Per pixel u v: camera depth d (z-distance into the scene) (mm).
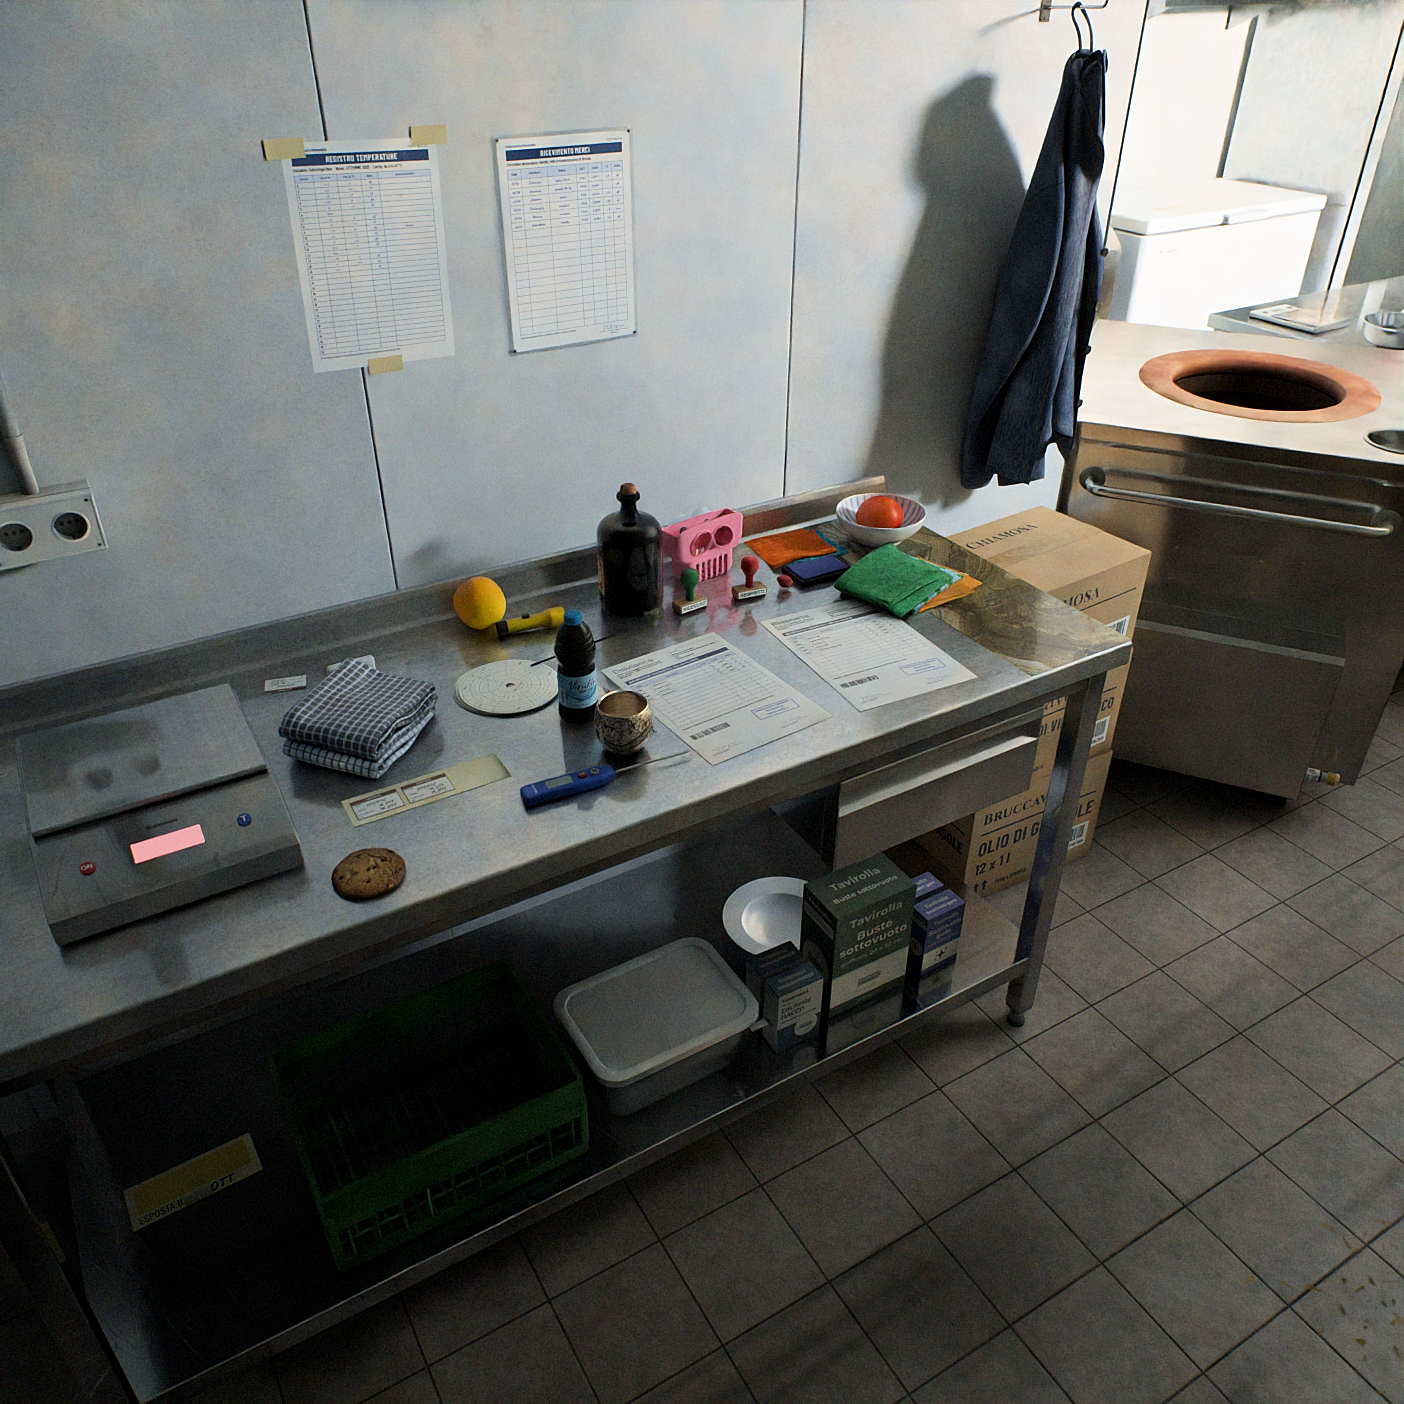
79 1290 1389
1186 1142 2065
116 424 1540
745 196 1855
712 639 1825
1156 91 5475
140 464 1578
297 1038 2014
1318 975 2404
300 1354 1753
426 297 1669
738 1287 1840
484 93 1582
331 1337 1774
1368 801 2901
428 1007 1896
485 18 1539
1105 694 2463
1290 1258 1880
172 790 1357
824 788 1692
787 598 1944
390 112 1533
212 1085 1930
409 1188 1637
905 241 2056
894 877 2008
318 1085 1929
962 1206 1959
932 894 2134
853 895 1969
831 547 2071
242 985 1247
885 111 1913
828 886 1988
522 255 1710
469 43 1543
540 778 1517
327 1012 2063
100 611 1642
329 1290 1632
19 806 1468
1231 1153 2046
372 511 1781
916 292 2121
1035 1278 1852
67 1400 1697
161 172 1433
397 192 1583
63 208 1399
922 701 1673
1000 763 1826
